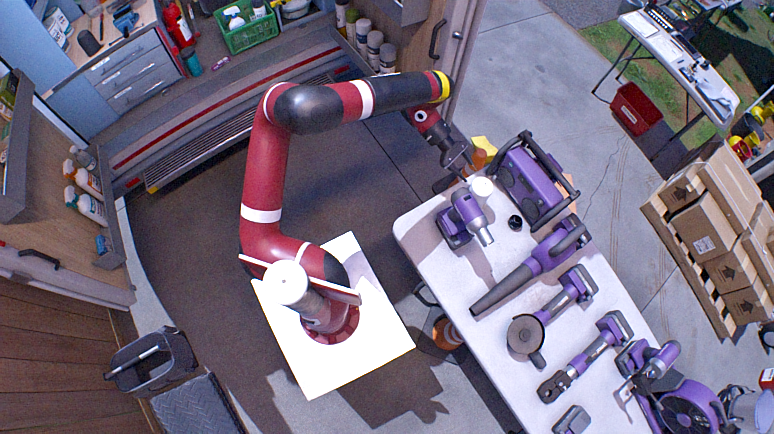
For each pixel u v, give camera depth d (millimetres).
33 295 1030
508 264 1084
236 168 2020
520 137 1039
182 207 1909
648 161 2174
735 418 1229
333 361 1078
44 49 933
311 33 1771
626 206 2014
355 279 1189
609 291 1051
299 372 1058
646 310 1740
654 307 1746
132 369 1463
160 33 1303
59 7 1174
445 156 1008
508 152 1049
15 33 775
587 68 2516
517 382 938
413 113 959
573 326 1005
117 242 1057
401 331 1126
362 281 1187
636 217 1985
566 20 2785
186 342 1573
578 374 899
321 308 769
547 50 2561
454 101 1284
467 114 2228
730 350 1603
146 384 1292
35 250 644
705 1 2037
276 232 852
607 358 960
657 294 1779
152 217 1875
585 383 930
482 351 976
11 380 694
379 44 1270
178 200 1925
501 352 975
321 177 2011
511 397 920
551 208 986
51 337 1031
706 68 1648
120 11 1152
